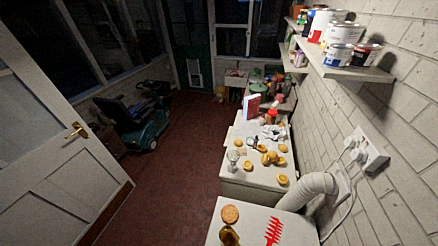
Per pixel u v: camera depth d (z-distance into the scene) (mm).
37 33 3858
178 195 1726
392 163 435
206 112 3035
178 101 3377
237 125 1405
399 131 428
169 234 1435
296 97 1481
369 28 610
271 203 1079
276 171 1020
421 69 392
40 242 1004
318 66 556
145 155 2180
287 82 1969
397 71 460
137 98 2587
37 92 885
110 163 1424
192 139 2435
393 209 414
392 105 461
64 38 4394
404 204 388
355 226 540
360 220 521
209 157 2150
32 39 3789
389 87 480
